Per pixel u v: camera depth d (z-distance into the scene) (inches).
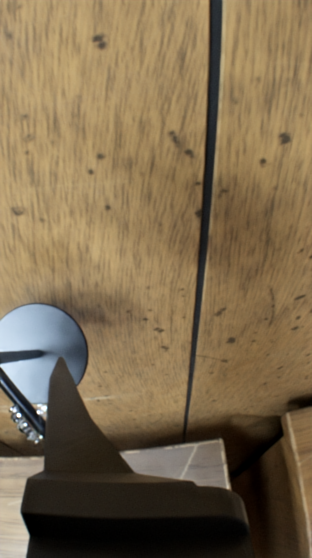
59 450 2.94
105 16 4.07
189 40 4.46
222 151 6.02
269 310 10.31
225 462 16.11
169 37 4.40
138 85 4.95
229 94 5.18
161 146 5.83
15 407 4.51
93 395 13.98
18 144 5.46
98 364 11.82
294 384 15.89
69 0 3.81
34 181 6.07
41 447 20.28
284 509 18.43
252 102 5.31
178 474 15.90
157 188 6.52
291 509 17.27
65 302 8.93
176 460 16.24
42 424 4.38
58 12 3.92
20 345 7.82
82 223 6.98
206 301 9.56
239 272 8.74
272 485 20.81
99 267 8.05
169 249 7.83
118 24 4.18
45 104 5.00
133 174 6.22
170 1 3.97
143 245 7.65
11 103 4.89
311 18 4.15
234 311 10.12
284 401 17.84
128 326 10.12
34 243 7.24
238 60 4.74
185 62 4.72
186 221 7.24
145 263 8.11
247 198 6.91
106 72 4.73
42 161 5.78
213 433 21.18
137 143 5.74
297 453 15.66
